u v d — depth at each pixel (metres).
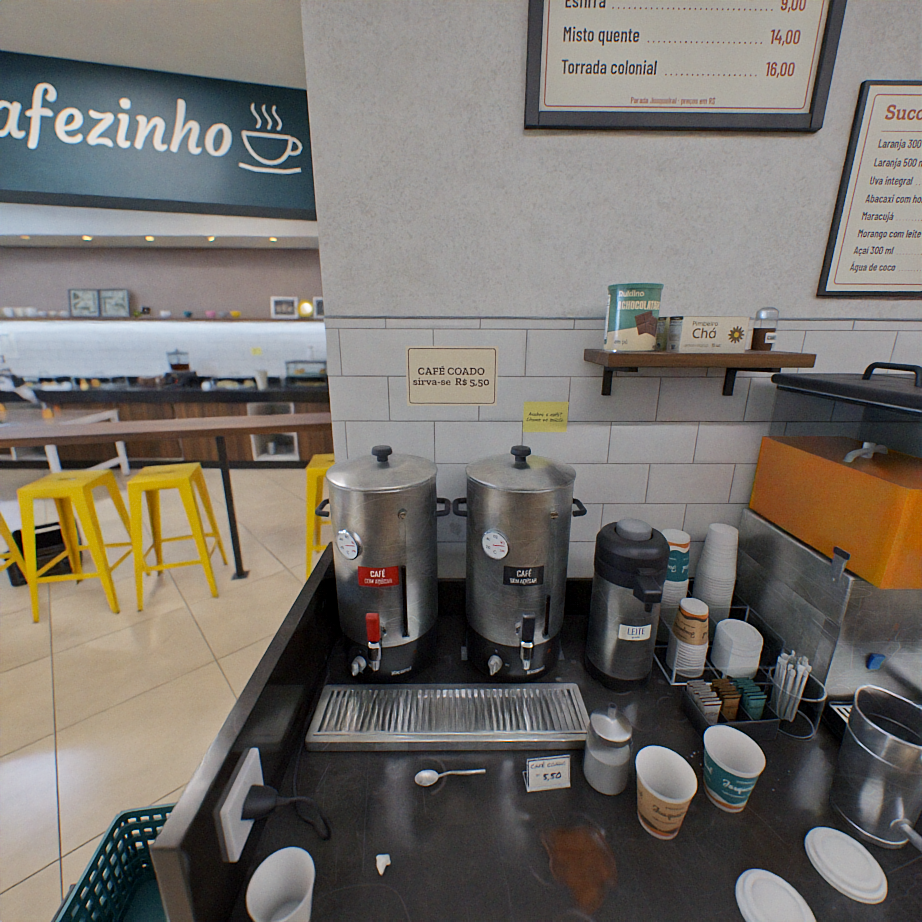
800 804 0.678
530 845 0.623
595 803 0.678
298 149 2.265
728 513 1.061
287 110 2.211
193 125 2.132
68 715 1.879
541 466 0.832
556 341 0.946
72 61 1.966
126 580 2.870
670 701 0.863
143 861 1.147
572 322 0.935
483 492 0.804
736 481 1.038
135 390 4.743
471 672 0.933
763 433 1.007
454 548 1.078
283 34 1.788
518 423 0.994
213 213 2.449
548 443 1.008
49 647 2.273
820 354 0.960
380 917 0.547
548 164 0.861
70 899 0.933
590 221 0.890
